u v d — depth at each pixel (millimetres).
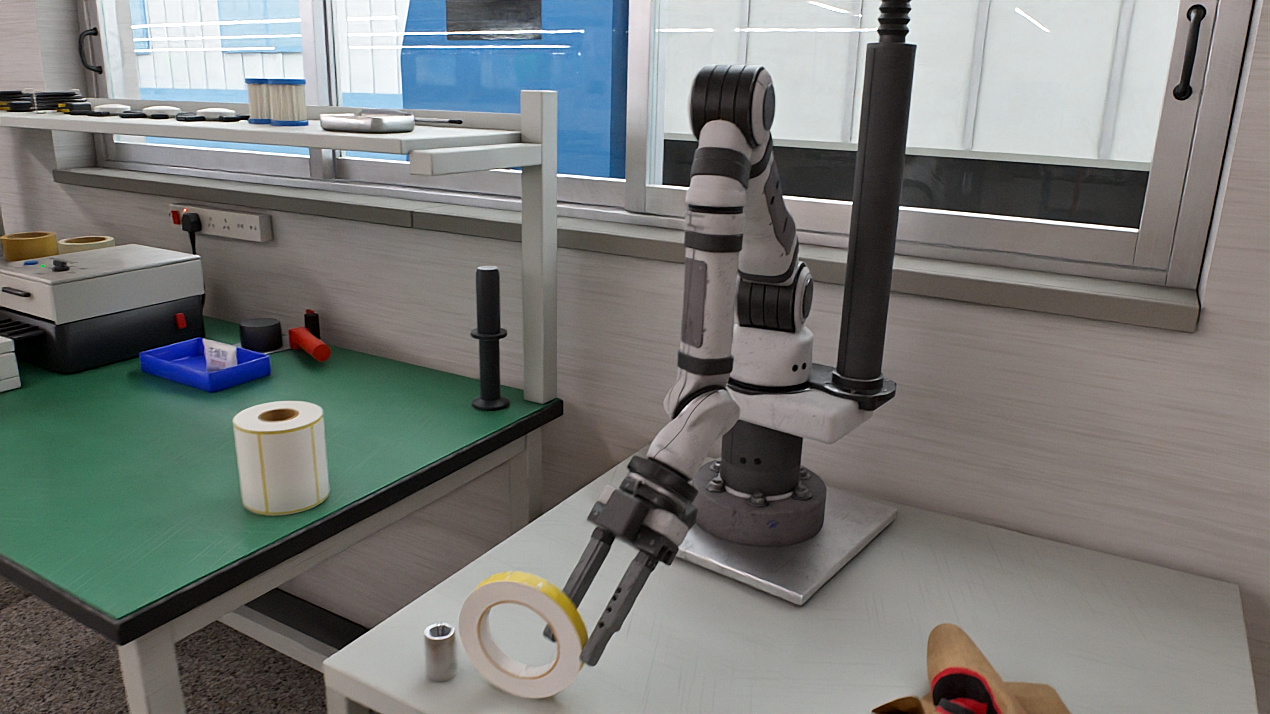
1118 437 1076
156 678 894
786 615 944
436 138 1151
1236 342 988
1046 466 1129
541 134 1281
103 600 845
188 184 1859
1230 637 916
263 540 968
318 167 1817
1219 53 1010
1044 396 1109
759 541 1049
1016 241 1181
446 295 1578
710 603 963
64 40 2090
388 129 1193
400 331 1659
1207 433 1025
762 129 780
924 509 1226
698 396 816
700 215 775
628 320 1397
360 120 1187
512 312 1511
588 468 1511
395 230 1603
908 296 1166
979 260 1204
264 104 1381
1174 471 1053
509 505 1627
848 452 1263
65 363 1472
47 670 1951
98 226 2096
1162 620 946
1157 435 1054
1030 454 1135
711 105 770
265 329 1617
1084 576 1032
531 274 1352
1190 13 1015
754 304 1016
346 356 1620
